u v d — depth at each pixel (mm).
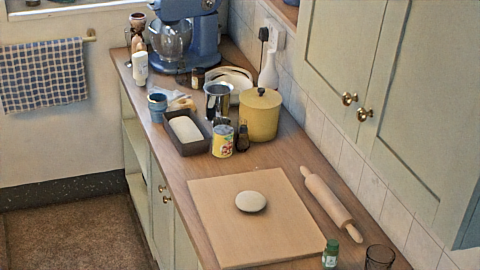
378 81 1444
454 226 1270
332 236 2118
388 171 1468
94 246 3459
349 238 2109
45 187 3652
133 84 2926
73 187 3702
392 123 1433
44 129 3415
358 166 2221
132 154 3626
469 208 1228
